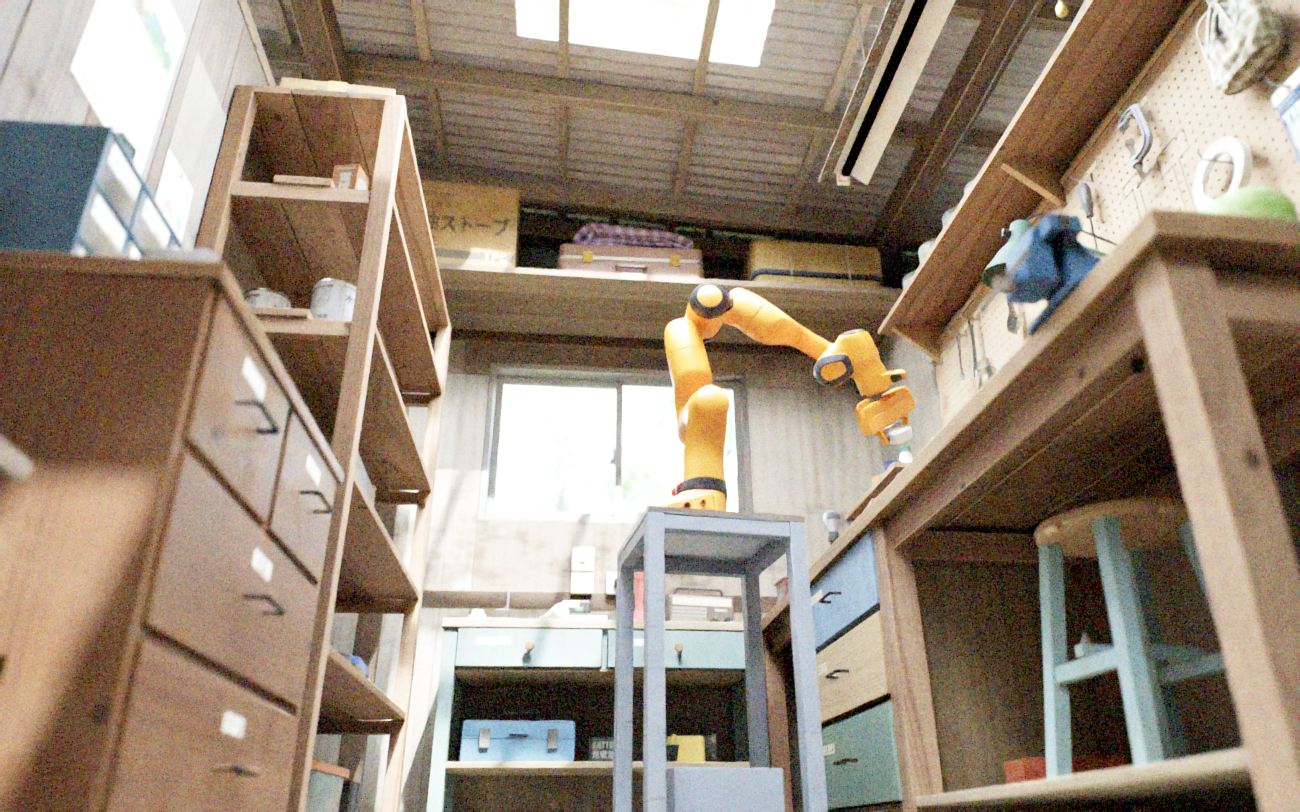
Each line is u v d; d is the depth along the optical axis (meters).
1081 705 2.087
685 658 3.028
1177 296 1.146
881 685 2.105
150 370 1.124
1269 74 1.711
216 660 1.236
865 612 2.239
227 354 1.234
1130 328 1.262
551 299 3.654
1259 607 0.979
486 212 3.620
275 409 1.444
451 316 3.771
